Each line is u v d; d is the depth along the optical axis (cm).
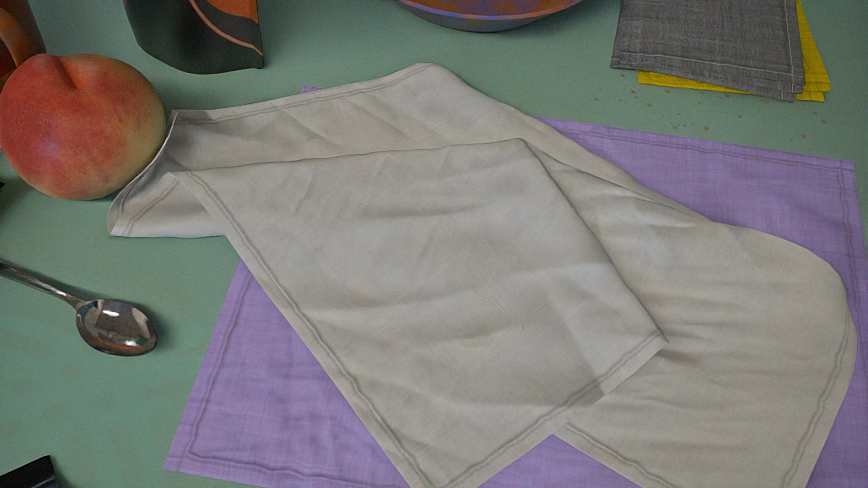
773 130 55.1
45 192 46.4
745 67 57.1
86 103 44.0
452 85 54.0
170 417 41.7
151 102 46.8
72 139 43.8
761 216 50.6
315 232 47.1
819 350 45.1
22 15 52.0
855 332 46.0
